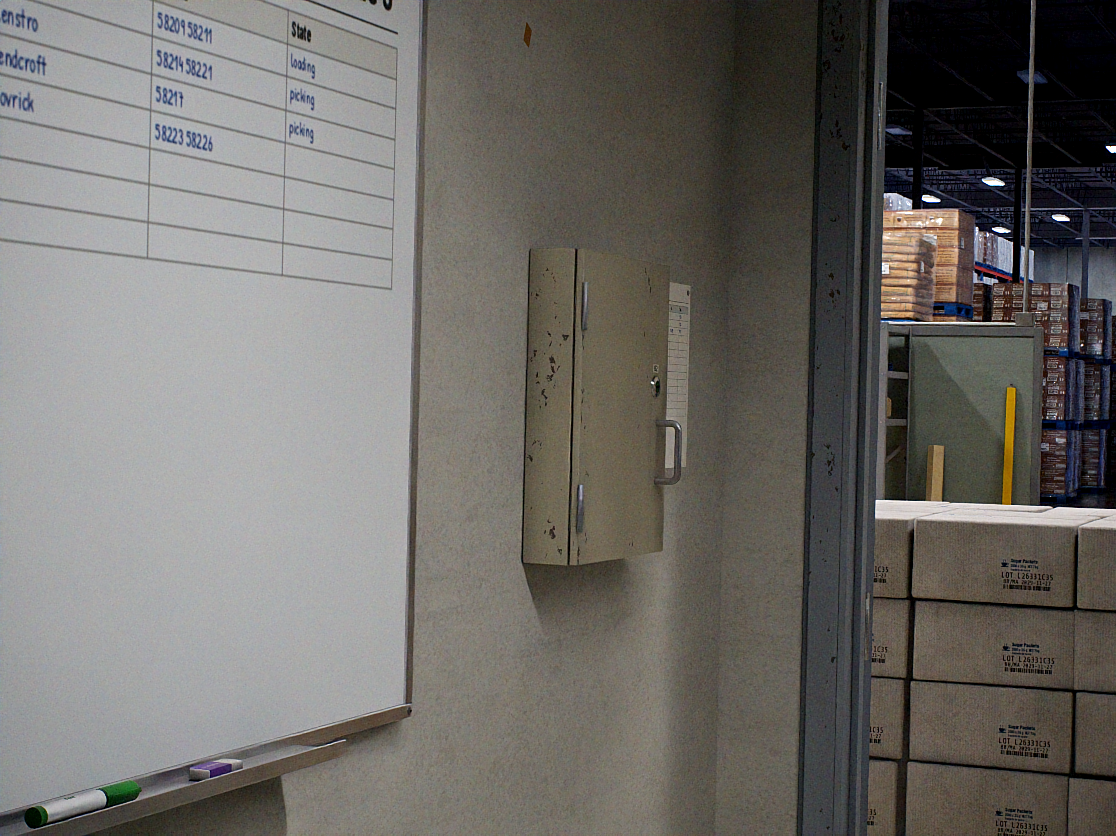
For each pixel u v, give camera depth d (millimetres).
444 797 2476
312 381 2124
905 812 5222
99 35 1775
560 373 2643
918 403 9944
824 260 3332
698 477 3294
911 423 9957
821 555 3334
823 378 3333
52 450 1730
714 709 3397
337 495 2179
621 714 3009
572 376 2640
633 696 3052
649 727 3117
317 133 2121
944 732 5116
